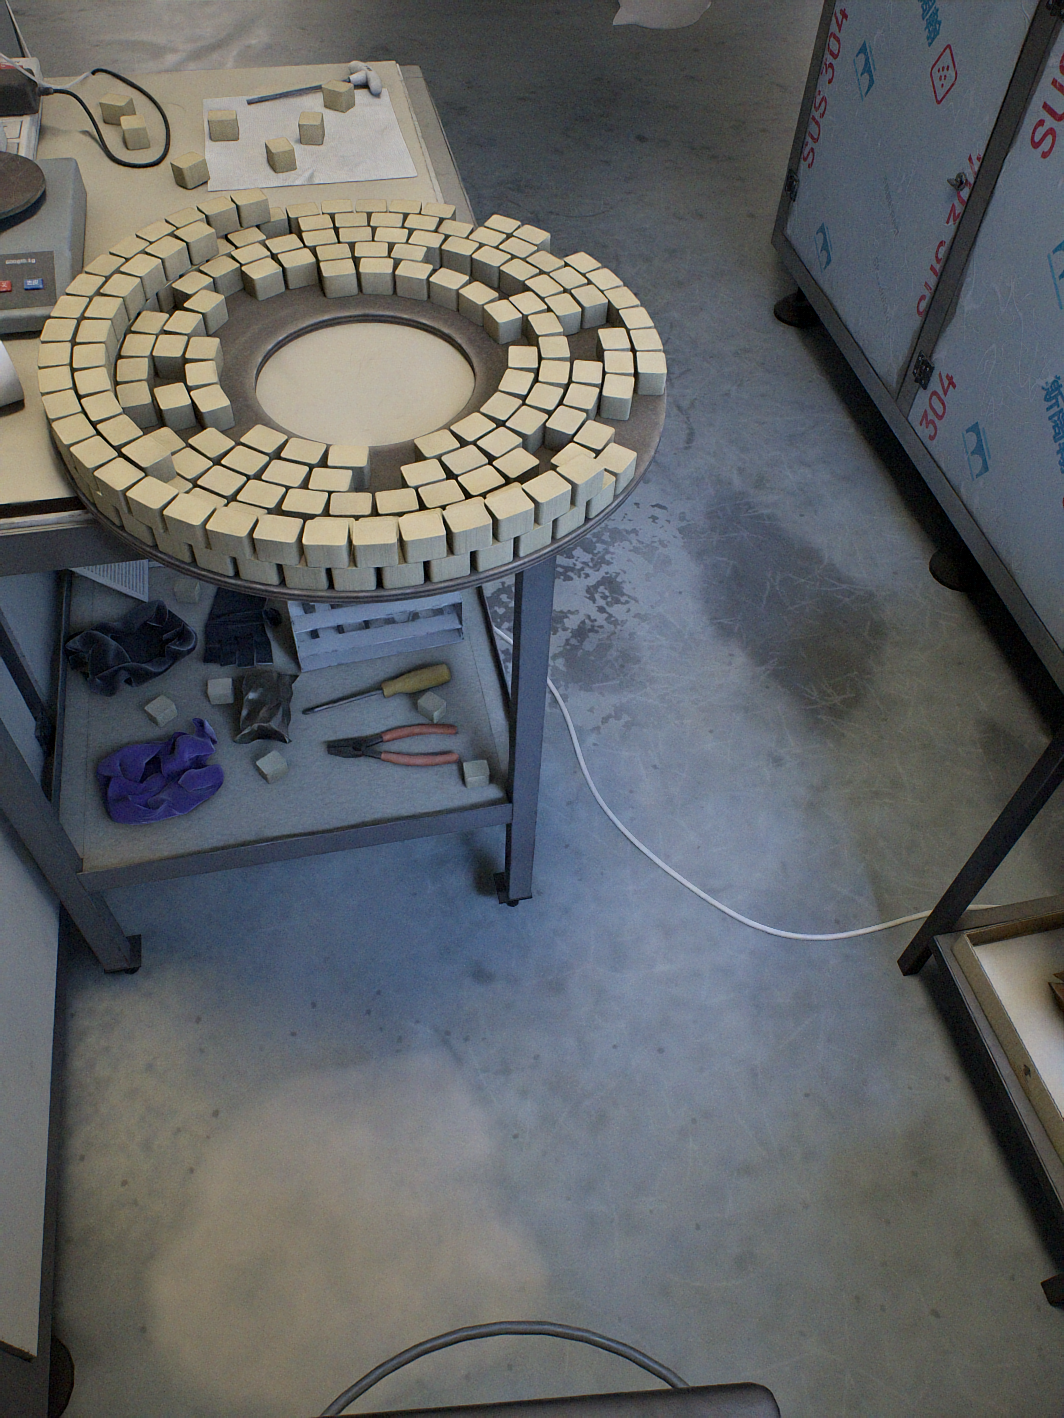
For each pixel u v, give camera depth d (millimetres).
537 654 1177
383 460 928
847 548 2194
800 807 1810
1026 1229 1422
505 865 1581
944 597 2119
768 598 2101
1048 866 1758
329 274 1056
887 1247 1403
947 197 1895
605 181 3069
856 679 1984
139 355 966
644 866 1731
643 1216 1415
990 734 1918
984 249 1815
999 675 2002
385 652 1575
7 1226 1087
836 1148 1476
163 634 1578
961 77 1809
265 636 1579
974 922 1539
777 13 3845
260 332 1034
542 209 2963
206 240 1050
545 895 1693
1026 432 1777
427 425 978
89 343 938
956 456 1982
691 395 2482
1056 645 1783
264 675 1486
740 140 3250
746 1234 1406
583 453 869
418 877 1705
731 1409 694
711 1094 1515
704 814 1795
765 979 1622
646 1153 1463
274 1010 1565
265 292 1063
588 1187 1434
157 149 1267
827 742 1894
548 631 1151
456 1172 1440
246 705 1464
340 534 803
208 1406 1272
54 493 906
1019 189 1708
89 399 889
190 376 951
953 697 1966
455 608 1592
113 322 963
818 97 2286
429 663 1568
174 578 1652
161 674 1519
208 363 963
